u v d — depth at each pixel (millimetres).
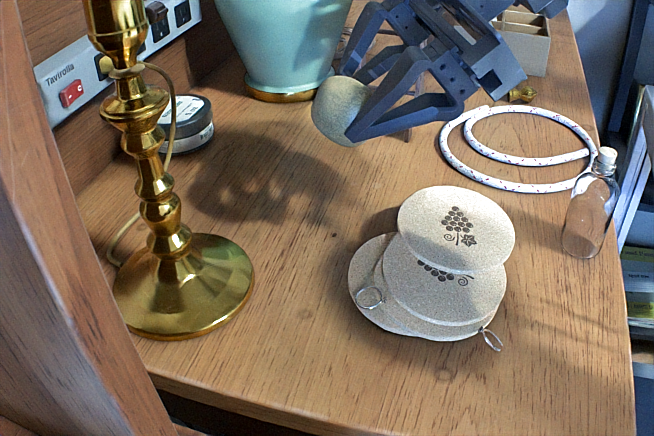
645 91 779
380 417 343
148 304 400
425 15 352
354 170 569
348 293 432
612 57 1173
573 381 358
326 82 371
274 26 603
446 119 347
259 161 585
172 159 593
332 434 352
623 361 368
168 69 667
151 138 342
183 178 563
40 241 135
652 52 1133
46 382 191
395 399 353
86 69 469
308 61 658
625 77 1150
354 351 386
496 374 367
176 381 369
